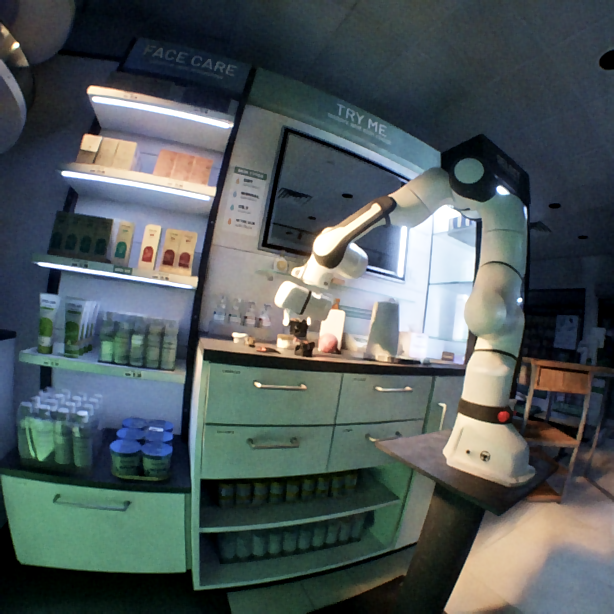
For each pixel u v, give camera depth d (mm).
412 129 2291
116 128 923
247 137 1176
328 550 989
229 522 772
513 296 521
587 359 3412
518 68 1303
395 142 1443
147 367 853
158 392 1076
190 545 783
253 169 1197
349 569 978
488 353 603
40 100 794
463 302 1468
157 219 1048
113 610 562
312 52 1593
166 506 737
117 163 780
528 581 812
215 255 1154
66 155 885
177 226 1083
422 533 598
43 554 556
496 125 1924
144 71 912
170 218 1069
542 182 2485
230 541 839
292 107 1192
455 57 1395
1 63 451
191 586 763
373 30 1335
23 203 826
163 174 855
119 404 1009
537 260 4845
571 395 3458
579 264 4034
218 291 1166
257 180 1207
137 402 1040
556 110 1511
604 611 559
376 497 1035
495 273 552
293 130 1236
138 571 686
